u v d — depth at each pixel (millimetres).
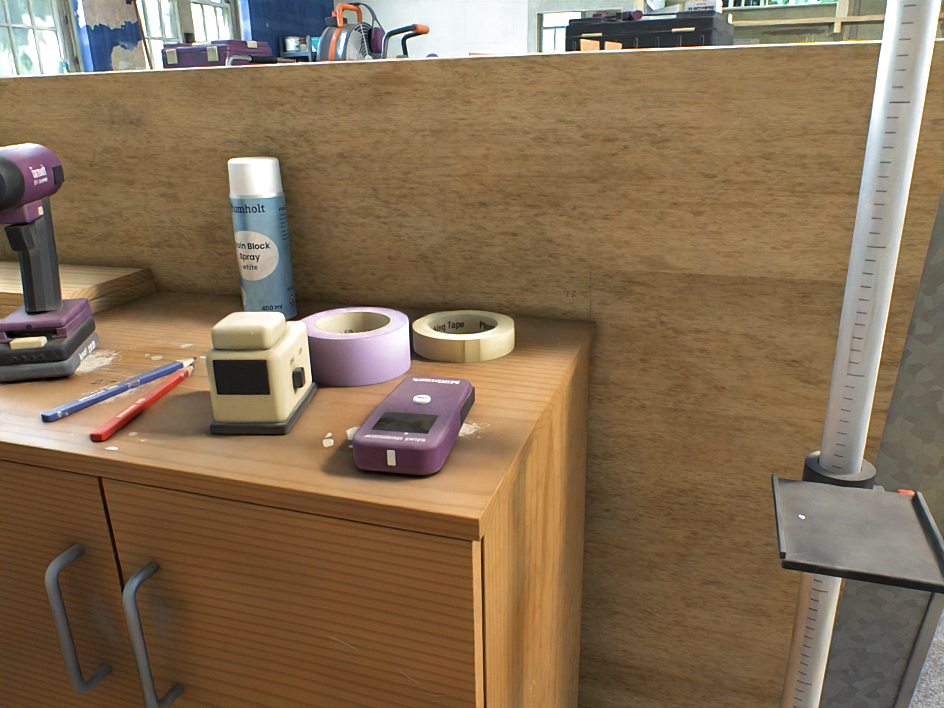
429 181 871
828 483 594
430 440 532
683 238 812
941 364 820
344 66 831
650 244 827
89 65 5965
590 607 1155
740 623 1075
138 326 917
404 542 515
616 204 815
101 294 991
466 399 617
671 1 11029
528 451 604
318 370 710
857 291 552
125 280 1031
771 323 830
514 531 603
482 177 848
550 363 758
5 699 748
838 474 595
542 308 911
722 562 1027
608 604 1139
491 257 897
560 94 774
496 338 770
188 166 966
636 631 1151
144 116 948
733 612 1068
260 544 560
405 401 602
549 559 767
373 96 839
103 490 602
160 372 742
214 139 933
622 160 789
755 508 964
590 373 937
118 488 591
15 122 1018
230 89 890
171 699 634
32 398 698
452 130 830
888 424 876
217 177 961
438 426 555
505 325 802
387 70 818
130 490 587
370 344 699
